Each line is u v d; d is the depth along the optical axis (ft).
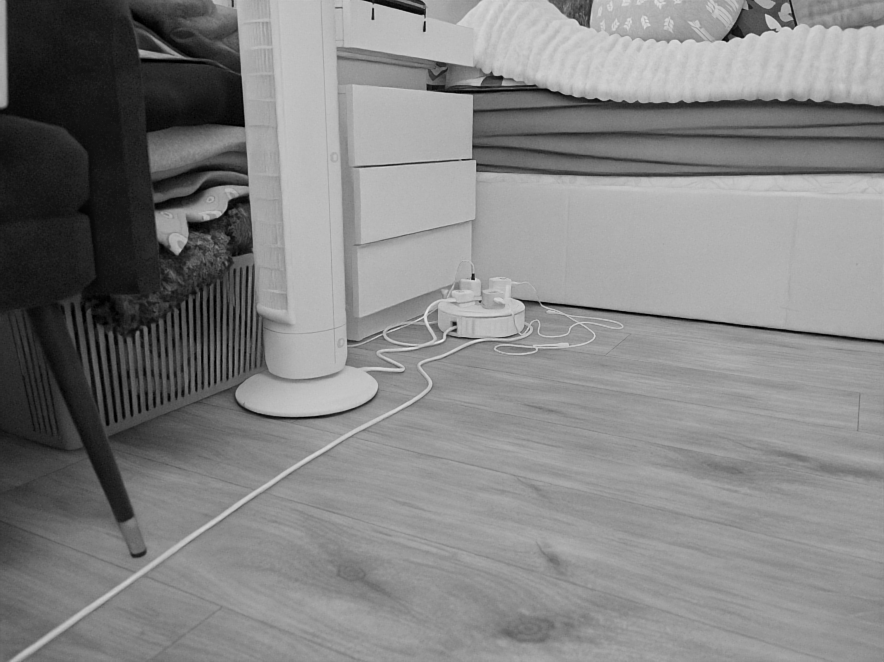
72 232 2.220
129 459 3.427
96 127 2.276
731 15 6.380
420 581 2.502
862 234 5.190
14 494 3.108
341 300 4.054
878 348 5.187
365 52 5.093
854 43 5.136
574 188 6.090
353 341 5.329
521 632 2.253
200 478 3.239
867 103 5.088
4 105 1.890
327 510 2.966
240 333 4.342
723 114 5.575
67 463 3.390
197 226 3.777
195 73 3.516
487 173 6.618
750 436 3.694
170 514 2.939
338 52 5.004
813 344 5.279
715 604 2.392
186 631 2.261
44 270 2.154
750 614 2.346
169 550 2.652
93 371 3.520
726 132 5.584
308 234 3.820
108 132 2.284
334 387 4.048
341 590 2.454
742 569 2.582
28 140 2.078
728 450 3.532
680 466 3.361
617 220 5.969
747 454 3.490
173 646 2.197
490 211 6.486
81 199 2.239
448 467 3.342
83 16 2.205
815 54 5.194
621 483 3.197
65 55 2.234
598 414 3.969
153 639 2.227
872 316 5.273
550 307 6.363
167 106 3.210
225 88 3.820
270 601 2.399
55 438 3.523
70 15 2.200
